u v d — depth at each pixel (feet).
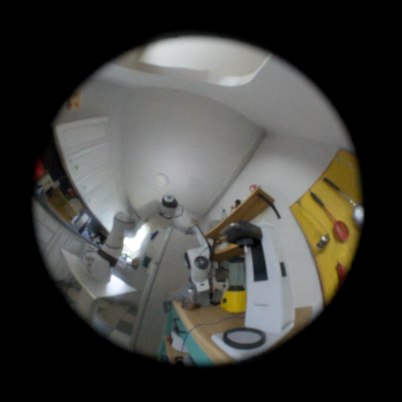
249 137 3.228
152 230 8.457
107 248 0.852
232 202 4.217
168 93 2.218
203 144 3.957
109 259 0.784
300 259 0.727
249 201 2.066
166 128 3.550
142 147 4.358
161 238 6.574
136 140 4.038
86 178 2.152
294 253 0.897
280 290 0.329
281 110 0.897
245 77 0.661
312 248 0.583
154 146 4.290
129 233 1.317
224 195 5.533
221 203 5.484
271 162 2.353
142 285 3.585
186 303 0.904
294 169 1.414
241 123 2.879
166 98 2.410
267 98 0.842
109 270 0.711
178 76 1.069
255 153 3.532
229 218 2.628
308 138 0.889
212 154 4.238
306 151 1.022
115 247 0.958
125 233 1.162
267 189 2.289
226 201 4.915
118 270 3.407
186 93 2.233
